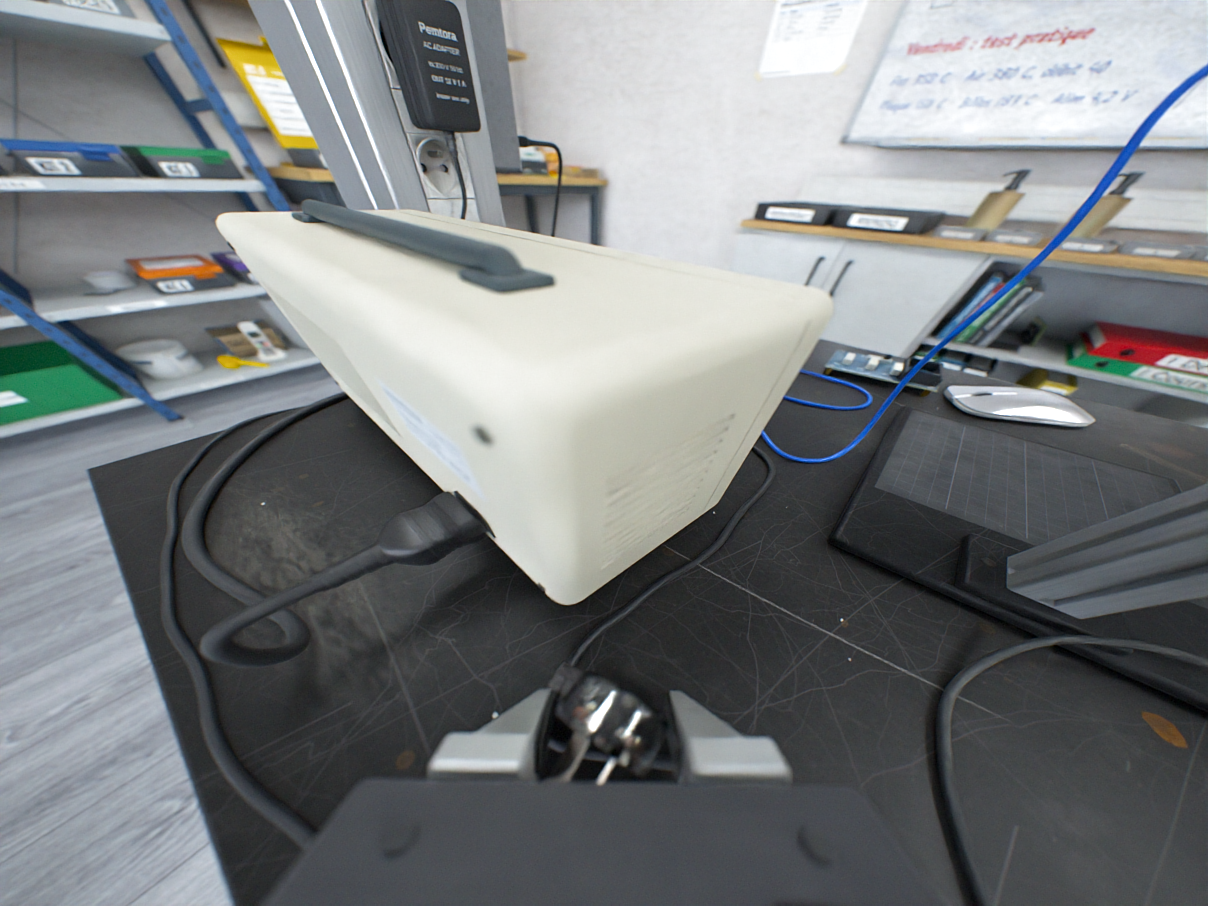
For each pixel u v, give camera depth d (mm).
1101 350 995
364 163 266
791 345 103
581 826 74
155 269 1157
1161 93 886
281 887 63
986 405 327
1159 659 153
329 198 1167
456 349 65
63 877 503
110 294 1175
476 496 127
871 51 1111
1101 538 147
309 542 198
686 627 168
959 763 132
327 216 158
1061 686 154
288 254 123
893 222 1052
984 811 122
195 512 203
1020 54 963
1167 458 291
